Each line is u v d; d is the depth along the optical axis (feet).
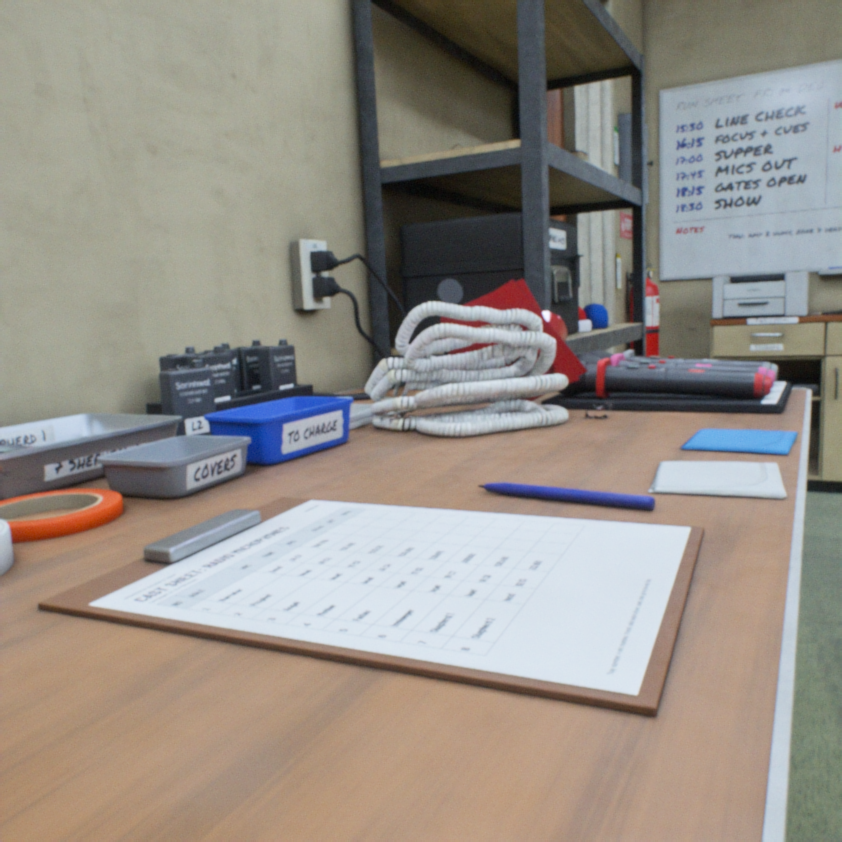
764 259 11.605
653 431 2.719
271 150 3.948
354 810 0.751
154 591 1.342
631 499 1.741
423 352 3.090
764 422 2.784
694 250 12.047
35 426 2.706
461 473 2.209
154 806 0.773
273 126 3.957
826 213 11.129
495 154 4.288
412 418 3.013
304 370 4.254
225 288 3.669
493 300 3.131
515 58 6.193
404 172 4.567
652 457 2.290
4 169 2.660
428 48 5.481
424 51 5.427
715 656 1.027
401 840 0.705
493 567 1.374
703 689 0.944
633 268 6.804
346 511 1.806
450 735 0.872
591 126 10.155
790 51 11.048
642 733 0.856
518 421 2.872
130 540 1.711
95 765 0.850
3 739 0.913
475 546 1.497
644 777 0.778
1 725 0.946
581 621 1.126
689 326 12.304
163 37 3.283
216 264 3.610
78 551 1.649
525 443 2.619
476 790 0.772
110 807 0.775
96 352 3.021
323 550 1.522
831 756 4.721
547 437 2.710
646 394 3.428
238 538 1.634
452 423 2.798
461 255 4.588
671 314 12.404
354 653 1.063
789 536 1.503
